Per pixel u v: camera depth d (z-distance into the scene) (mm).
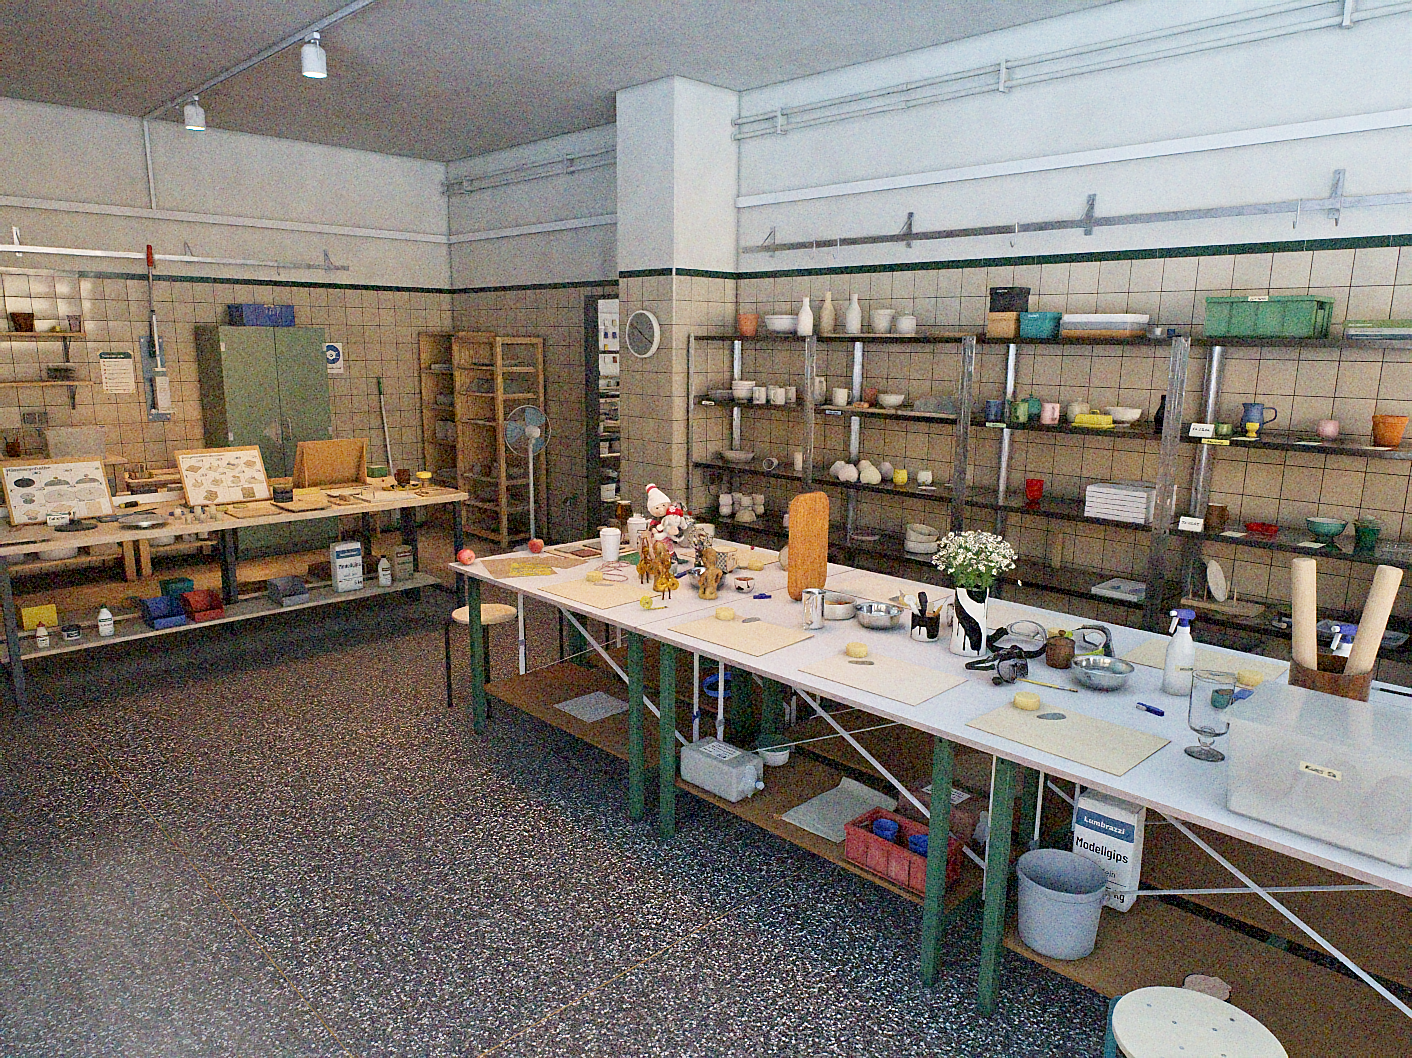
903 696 2628
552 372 8016
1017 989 2626
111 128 6916
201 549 7731
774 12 4649
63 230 6809
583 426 7814
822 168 5776
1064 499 4899
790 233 6018
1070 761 2240
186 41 5208
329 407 7766
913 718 2486
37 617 5065
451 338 8200
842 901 3029
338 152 8059
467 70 5717
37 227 6702
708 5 4561
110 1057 2345
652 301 6182
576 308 7668
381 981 2631
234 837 3377
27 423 6791
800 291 6024
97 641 4874
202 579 6923
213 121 7159
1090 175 4653
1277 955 2438
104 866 3184
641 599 3438
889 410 5177
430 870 3181
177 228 7308
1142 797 2070
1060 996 2599
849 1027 2474
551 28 4925
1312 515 4176
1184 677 2650
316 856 3259
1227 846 2965
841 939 2837
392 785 3780
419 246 8687
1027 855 2545
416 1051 2375
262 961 2710
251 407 7344
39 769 3886
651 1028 2463
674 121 5822
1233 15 4079
